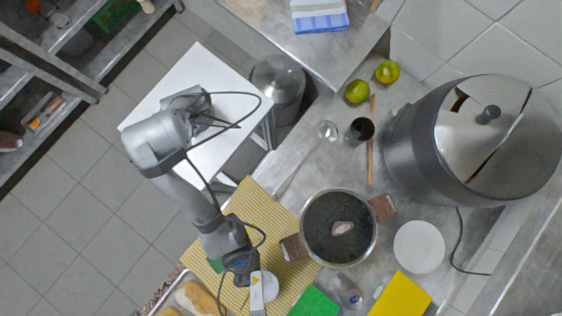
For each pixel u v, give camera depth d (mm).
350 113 986
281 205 933
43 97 1696
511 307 349
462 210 939
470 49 779
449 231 928
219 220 473
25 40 1270
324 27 858
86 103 1889
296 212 932
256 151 1852
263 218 927
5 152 1631
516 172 629
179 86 853
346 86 1001
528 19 622
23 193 1796
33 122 1677
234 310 883
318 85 1630
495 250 836
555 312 348
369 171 938
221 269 871
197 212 433
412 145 727
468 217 935
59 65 1481
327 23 861
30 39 1399
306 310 824
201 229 465
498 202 656
